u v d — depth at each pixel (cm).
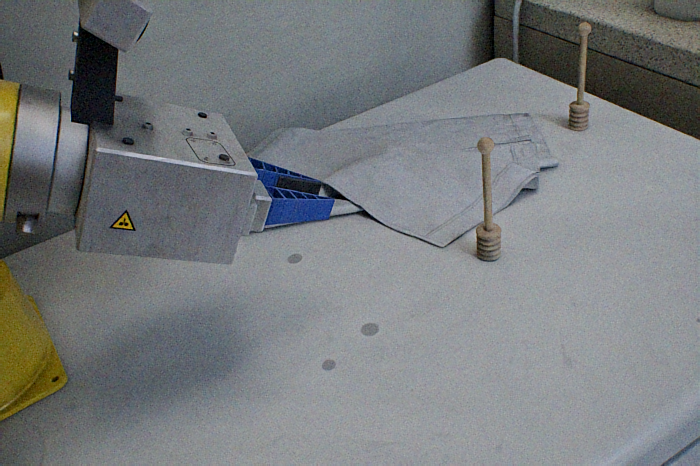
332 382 46.2
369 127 74.1
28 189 34.2
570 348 45.6
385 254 56.4
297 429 43.5
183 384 48.0
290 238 60.1
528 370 44.6
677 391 41.6
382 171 62.8
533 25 86.2
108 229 35.7
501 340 47.0
